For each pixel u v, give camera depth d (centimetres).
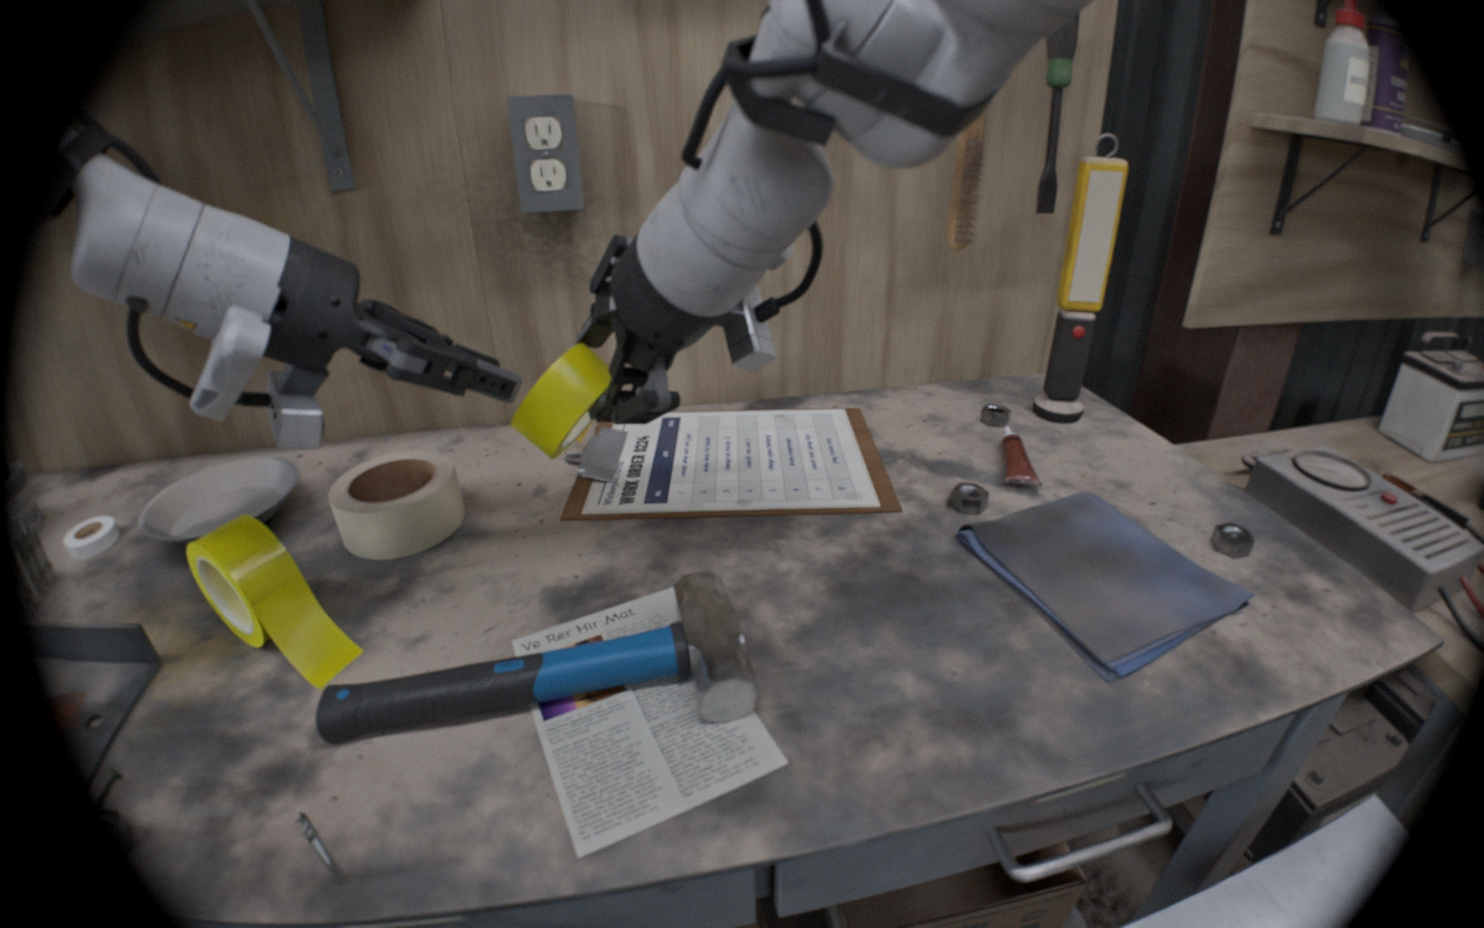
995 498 63.0
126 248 29.4
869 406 82.0
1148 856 115.2
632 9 62.3
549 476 67.1
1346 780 87.3
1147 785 47.1
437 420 76.7
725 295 38.5
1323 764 90.7
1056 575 51.7
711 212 34.0
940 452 71.3
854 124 28.3
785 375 83.8
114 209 28.7
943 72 25.9
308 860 31.2
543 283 72.5
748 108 28.7
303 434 37.9
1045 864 42.0
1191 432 120.8
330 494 54.9
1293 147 84.5
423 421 76.4
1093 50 73.2
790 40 25.8
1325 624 46.0
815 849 33.1
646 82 65.6
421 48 59.7
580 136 66.6
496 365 51.1
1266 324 100.5
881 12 25.0
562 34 62.0
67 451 67.3
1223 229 88.6
